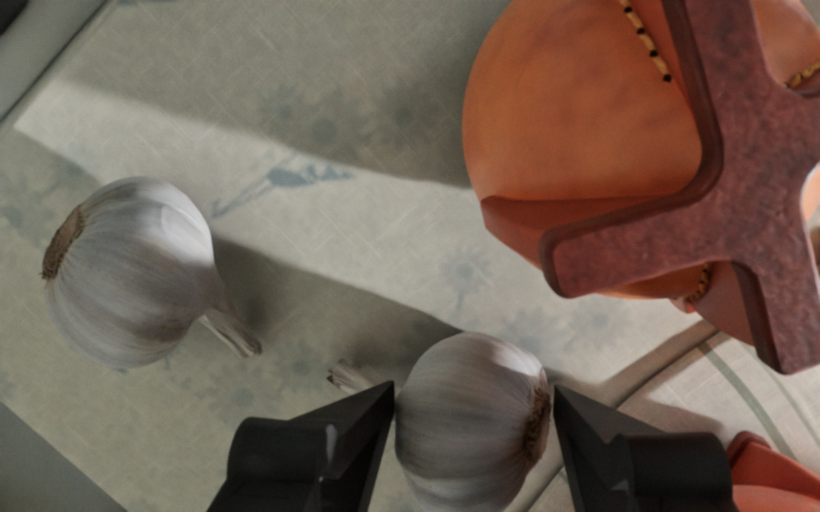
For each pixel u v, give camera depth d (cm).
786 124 11.1
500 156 15.6
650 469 13.8
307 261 23.3
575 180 14.1
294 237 23.1
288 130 22.0
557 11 14.6
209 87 21.7
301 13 20.9
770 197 11.4
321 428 15.0
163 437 25.6
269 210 22.8
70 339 18.9
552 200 14.6
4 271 23.8
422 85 21.4
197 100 21.8
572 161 14.0
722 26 10.7
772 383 23.8
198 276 19.6
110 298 17.7
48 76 22.1
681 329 23.6
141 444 25.8
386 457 25.5
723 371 23.7
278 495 14.1
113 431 25.6
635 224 11.5
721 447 13.9
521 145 14.9
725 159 11.2
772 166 11.3
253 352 23.3
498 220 14.7
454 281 23.4
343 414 18.2
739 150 11.2
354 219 22.8
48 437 25.8
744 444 23.6
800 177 11.3
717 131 11.1
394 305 23.7
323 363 24.5
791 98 11.0
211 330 24.2
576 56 13.9
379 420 20.1
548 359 24.1
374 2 20.7
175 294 18.3
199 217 20.9
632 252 11.6
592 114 13.6
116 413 25.4
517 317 23.7
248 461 14.7
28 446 51.0
